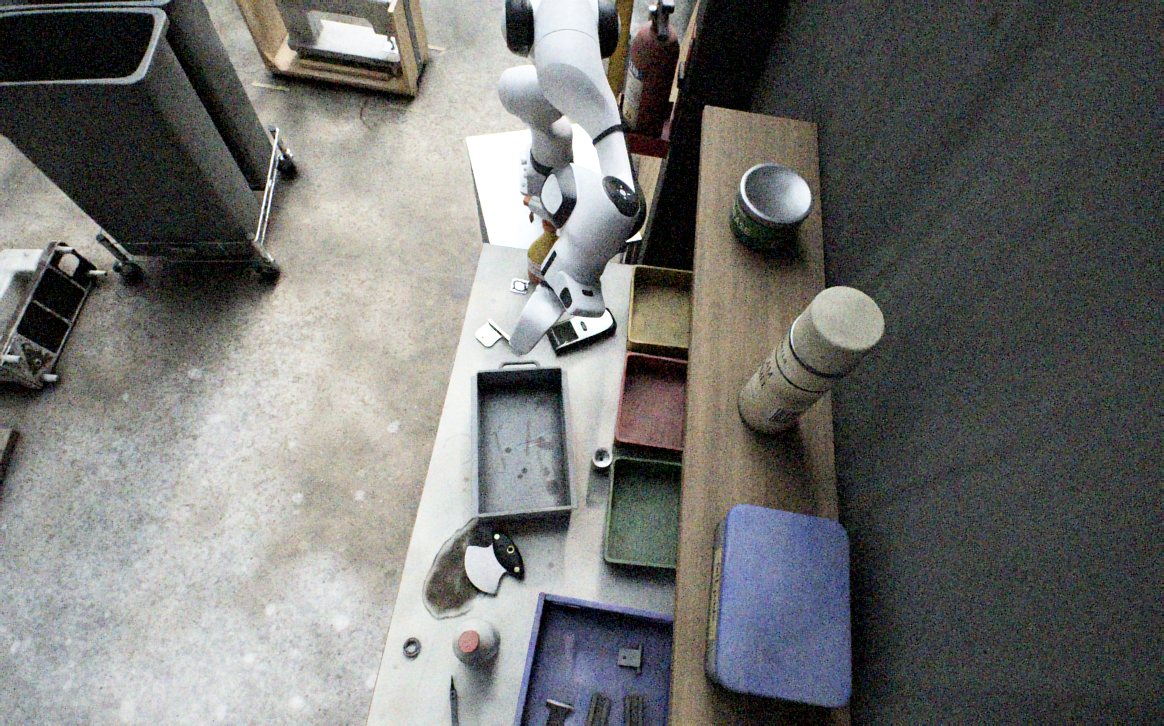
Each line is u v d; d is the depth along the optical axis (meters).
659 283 1.477
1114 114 0.360
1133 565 0.309
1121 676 0.306
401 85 2.597
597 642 1.126
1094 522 0.336
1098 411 0.344
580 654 1.114
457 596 1.136
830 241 0.779
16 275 2.011
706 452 0.657
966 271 0.485
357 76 2.617
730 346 0.717
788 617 0.529
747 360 0.711
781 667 0.511
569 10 0.979
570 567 1.181
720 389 0.691
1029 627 0.371
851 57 0.798
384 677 1.069
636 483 1.262
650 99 1.434
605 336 1.404
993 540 0.413
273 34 2.571
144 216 1.887
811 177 0.845
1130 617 0.306
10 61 1.581
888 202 0.635
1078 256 0.374
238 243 2.058
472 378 1.243
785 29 1.158
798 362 0.535
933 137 0.564
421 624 1.110
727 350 0.714
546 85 0.992
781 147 0.863
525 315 0.916
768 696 0.502
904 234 0.592
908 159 0.605
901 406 0.553
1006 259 0.440
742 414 0.674
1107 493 0.331
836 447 0.676
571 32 0.968
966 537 0.441
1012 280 0.430
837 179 0.785
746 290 0.753
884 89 0.684
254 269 2.178
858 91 0.758
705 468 0.650
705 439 0.664
